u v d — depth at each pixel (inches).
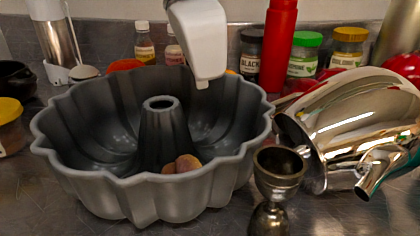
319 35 22.42
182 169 11.68
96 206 10.50
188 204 10.16
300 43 22.03
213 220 12.14
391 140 11.01
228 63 28.41
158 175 8.96
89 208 10.84
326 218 12.34
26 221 12.29
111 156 15.55
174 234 11.57
